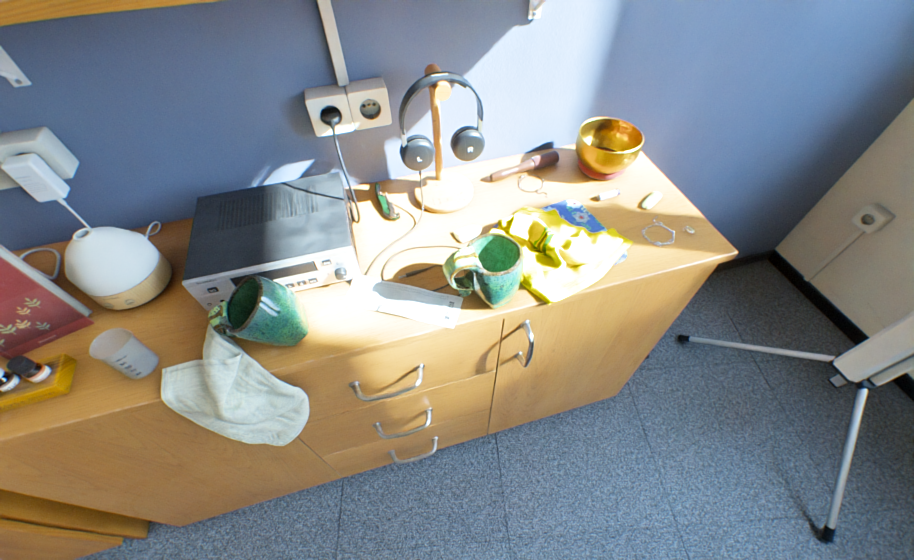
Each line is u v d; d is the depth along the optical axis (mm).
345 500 1238
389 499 1238
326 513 1217
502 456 1309
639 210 838
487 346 799
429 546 1162
